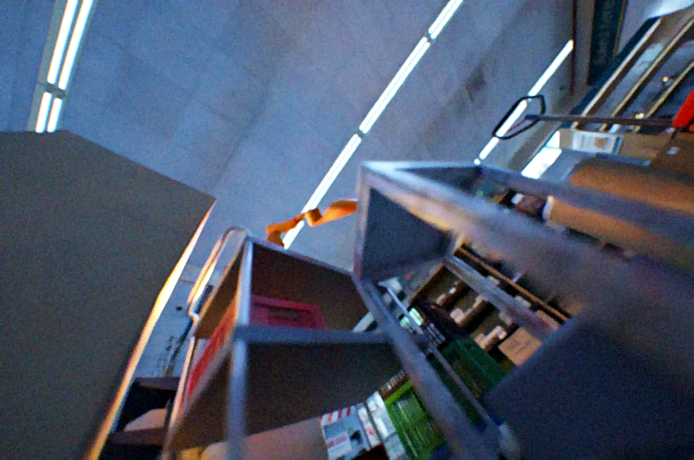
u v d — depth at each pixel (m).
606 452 0.154
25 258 0.275
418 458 0.777
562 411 0.188
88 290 0.312
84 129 1.583
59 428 0.182
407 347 0.400
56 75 1.202
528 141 4.750
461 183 0.581
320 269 0.773
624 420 0.143
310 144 2.606
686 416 0.114
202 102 1.906
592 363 0.162
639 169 0.732
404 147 3.269
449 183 0.557
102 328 0.286
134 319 0.331
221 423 0.431
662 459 0.120
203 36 1.647
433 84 2.881
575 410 0.177
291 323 0.506
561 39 3.450
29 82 1.283
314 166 2.790
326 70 2.227
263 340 0.337
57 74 1.202
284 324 0.488
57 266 0.302
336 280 0.851
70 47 1.170
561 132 2.673
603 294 0.117
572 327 0.193
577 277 0.130
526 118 1.144
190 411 0.352
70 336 0.249
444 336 0.921
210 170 2.257
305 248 3.500
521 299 1.765
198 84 1.814
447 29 2.524
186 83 1.769
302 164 2.701
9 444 0.158
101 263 0.364
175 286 2.800
